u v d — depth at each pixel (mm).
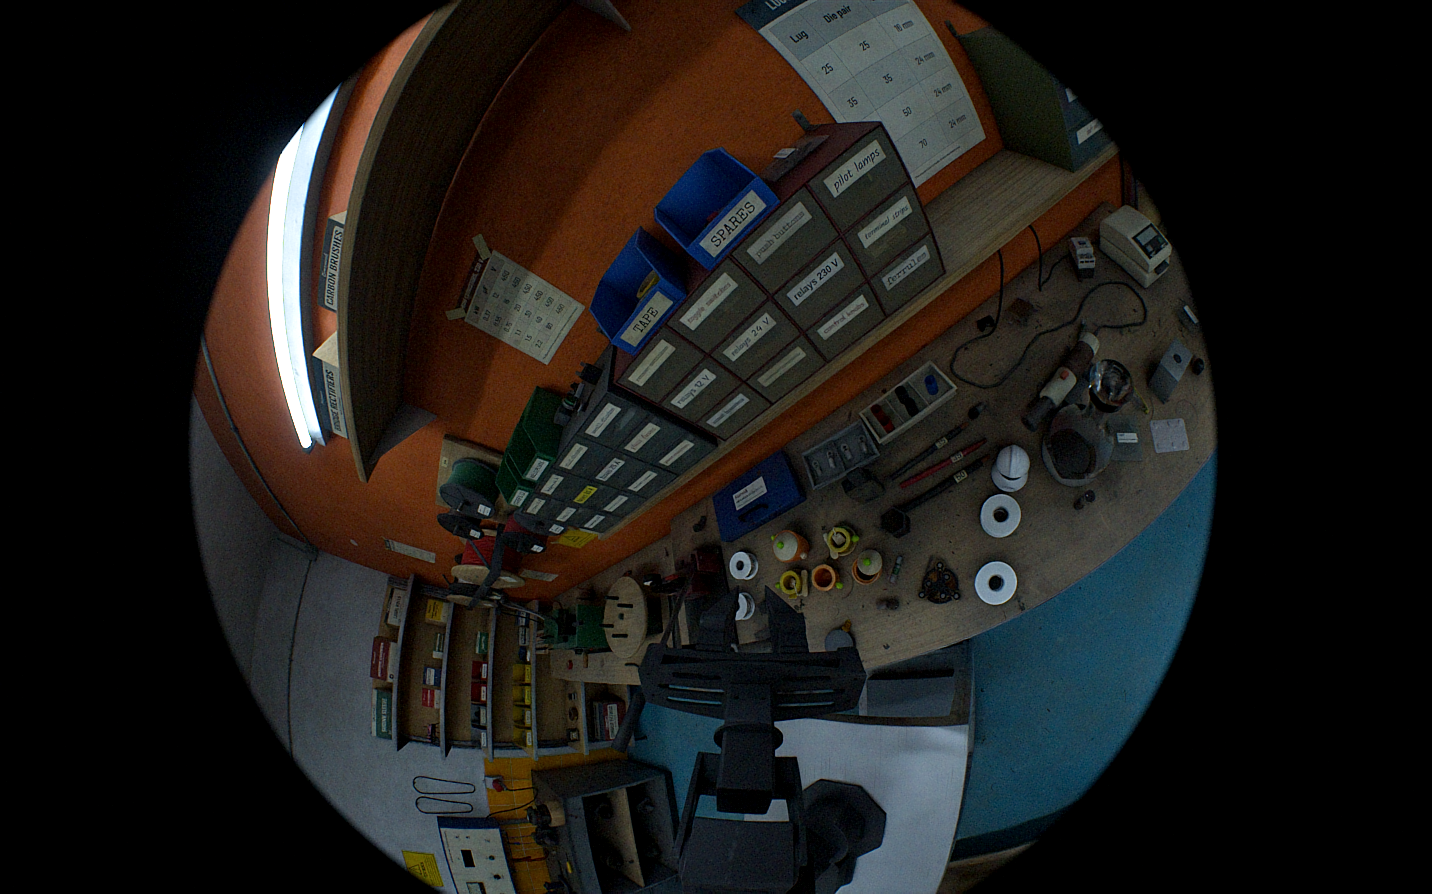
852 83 209
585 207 334
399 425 475
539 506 616
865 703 906
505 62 131
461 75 101
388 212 167
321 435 453
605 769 1499
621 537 1207
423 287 349
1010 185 227
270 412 356
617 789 1195
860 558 520
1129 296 203
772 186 271
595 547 1264
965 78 150
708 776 106
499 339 465
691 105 246
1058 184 159
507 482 620
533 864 729
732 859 56
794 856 54
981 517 395
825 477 696
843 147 197
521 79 171
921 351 603
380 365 330
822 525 661
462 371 495
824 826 270
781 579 648
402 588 1456
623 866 874
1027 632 661
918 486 528
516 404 588
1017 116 143
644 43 168
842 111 246
